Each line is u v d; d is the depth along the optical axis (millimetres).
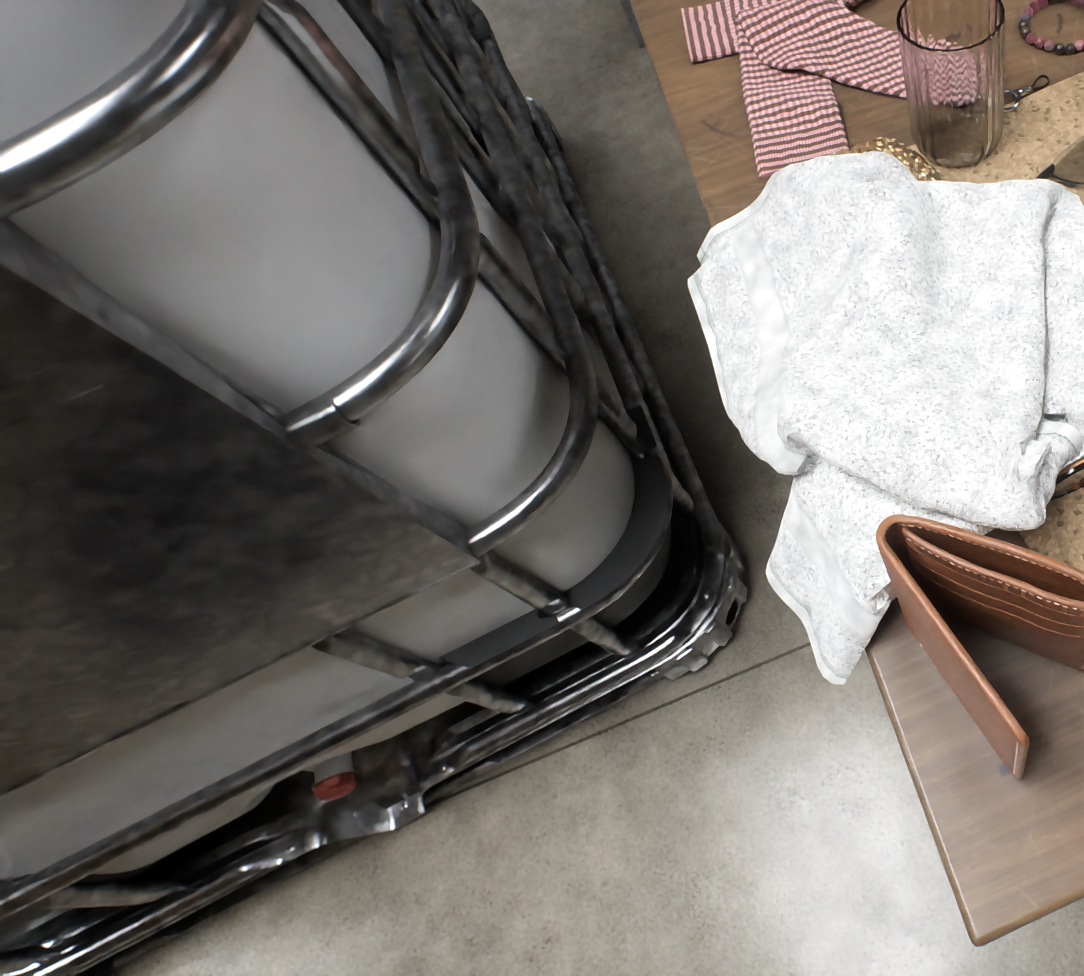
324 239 524
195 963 1063
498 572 784
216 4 410
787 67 636
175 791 846
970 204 500
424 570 702
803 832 1080
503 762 1152
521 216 903
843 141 604
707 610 1121
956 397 420
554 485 746
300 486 566
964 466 393
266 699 800
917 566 371
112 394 453
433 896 1079
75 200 413
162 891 969
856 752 1122
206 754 822
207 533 559
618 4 1964
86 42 390
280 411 548
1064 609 331
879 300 456
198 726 781
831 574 430
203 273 473
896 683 422
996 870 378
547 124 1612
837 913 1033
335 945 1060
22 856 806
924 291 468
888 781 1101
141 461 493
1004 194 496
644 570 933
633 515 951
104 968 1048
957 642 310
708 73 660
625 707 1175
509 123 1186
